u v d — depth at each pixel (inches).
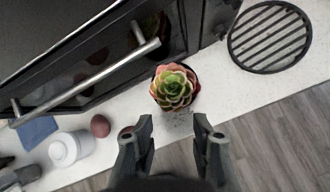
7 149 22.90
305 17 13.09
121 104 18.20
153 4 6.60
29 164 21.77
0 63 8.11
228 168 3.21
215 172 3.10
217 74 15.50
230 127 47.95
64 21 7.07
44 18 7.38
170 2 6.93
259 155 45.85
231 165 3.42
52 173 20.71
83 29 6.96
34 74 7.72
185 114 16.28
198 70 15.98
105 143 18.69
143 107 17.49
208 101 15.70
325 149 41.84
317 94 42.41
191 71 11.91
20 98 9.26
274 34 13.67
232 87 15.14
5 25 8.05
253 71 14.05
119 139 4.44
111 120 18.52
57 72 8.34
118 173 3.20
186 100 12.26
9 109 10.42
